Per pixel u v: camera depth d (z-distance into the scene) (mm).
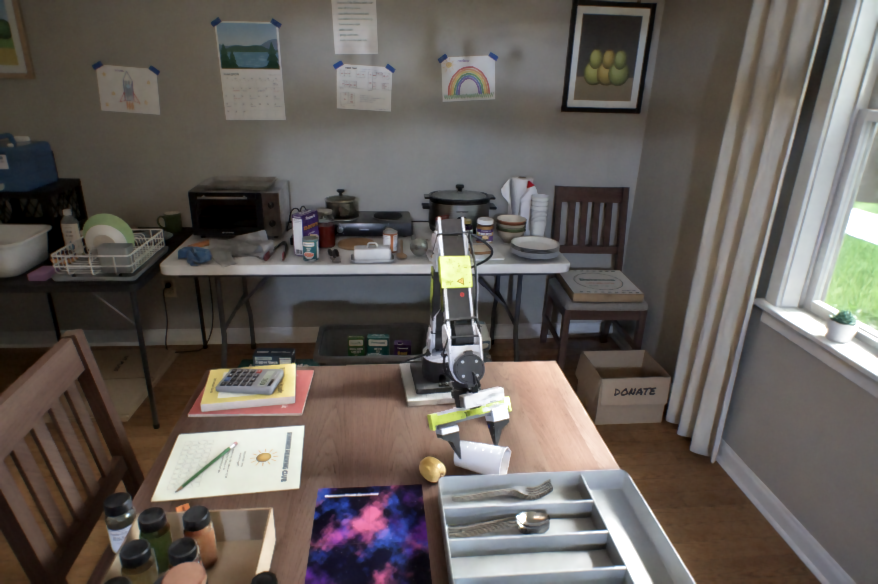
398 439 1306
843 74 1798
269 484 1152
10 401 1054
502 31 2888
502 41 2906
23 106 2795
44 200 2502
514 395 1498
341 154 3030
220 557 973
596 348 3425
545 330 3430
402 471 1203
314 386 1510
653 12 2907
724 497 2244
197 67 2809
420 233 2967
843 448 1811
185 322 3287
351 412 1402
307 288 3286
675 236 2829
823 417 1892
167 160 2954
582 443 1313
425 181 3128
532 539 992
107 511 941
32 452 2374
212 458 1222
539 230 2846
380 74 2903
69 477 1195
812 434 1941
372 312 3382
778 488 2110
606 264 3420
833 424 1850
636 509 1101
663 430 2655
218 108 2887
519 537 987
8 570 1828
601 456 1270
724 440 2440
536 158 3143
